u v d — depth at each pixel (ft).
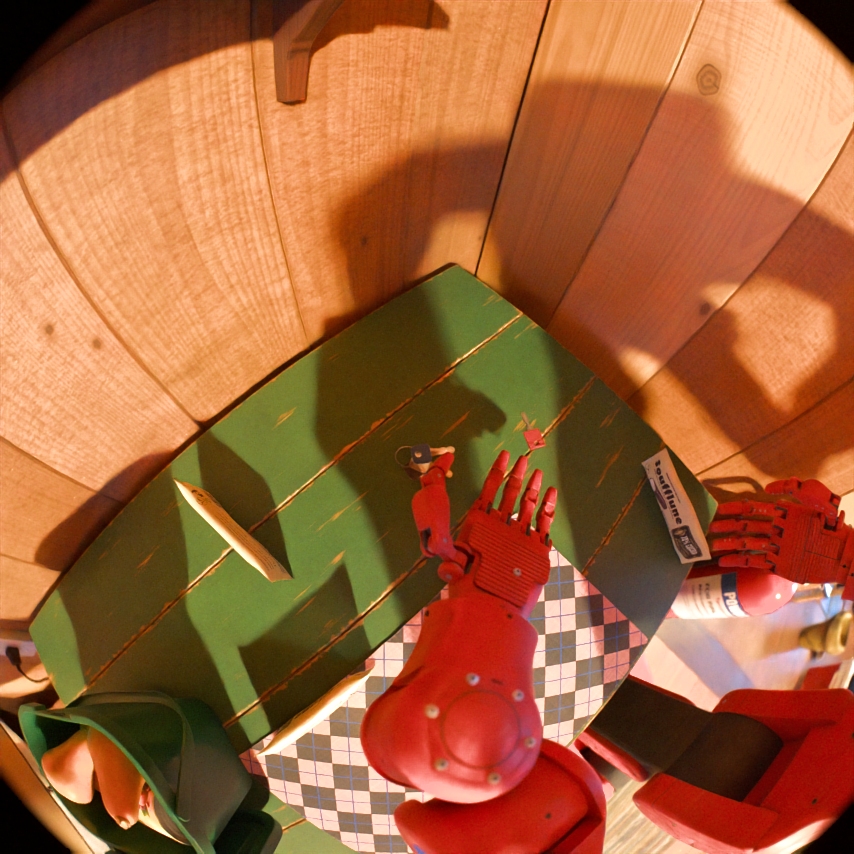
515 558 0.806
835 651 2.110
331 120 0.735
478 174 1.413
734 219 0.844
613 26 0.522
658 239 1.188
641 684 1.283
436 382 1.483
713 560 1.598
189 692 0.826
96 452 0.870
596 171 1.167
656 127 0.812
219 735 0.728
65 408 0.662
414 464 1.306
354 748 0.848
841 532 0.491
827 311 0.694
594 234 1.423
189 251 0.752
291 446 1.291
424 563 1.176
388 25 0.504
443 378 1.495
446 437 1.384
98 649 0.776
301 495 1.219
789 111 0.306
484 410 1.454
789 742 0.374
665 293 1.340
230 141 0.579
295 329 1.392
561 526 1.285
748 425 1.336
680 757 0.698
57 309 0.480
